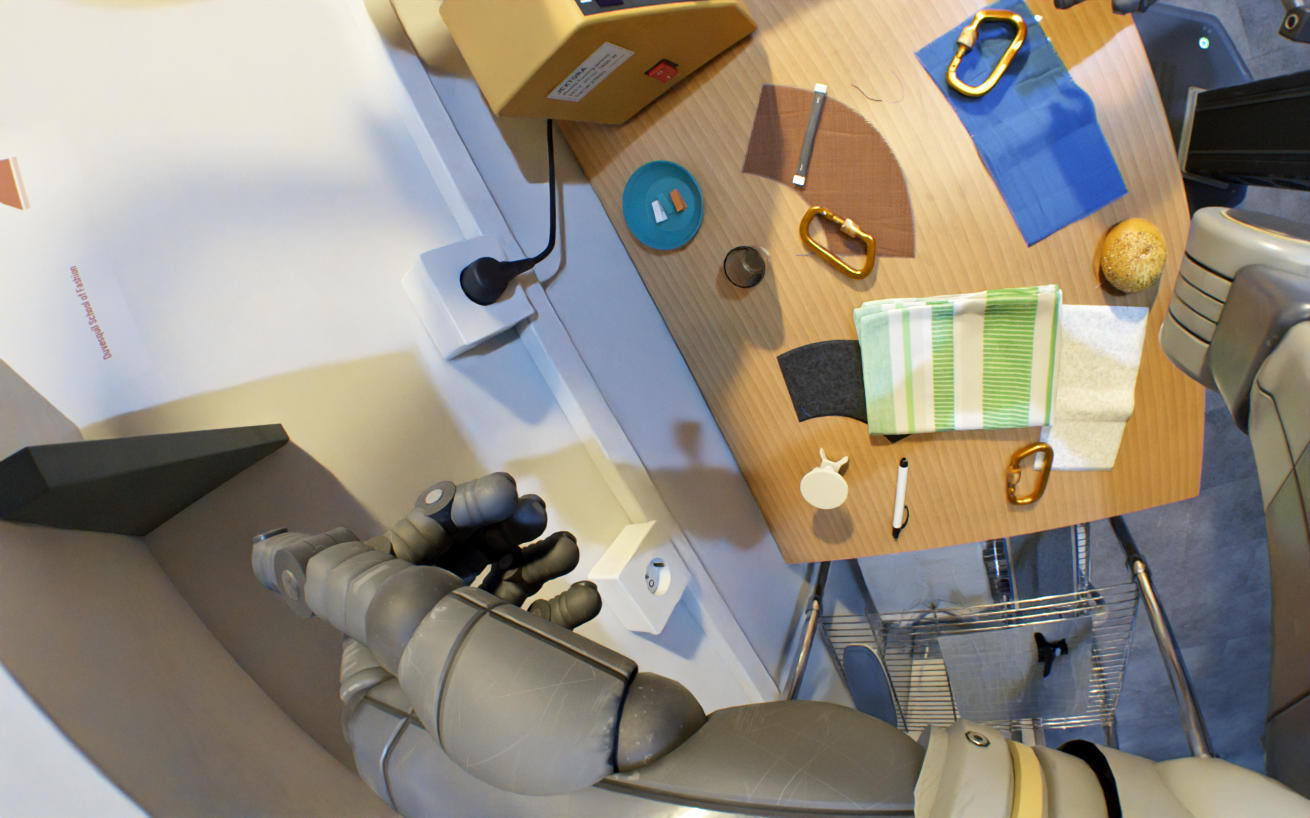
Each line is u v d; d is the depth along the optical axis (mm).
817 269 487
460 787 51
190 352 199
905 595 896
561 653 63
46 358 126
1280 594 55
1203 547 909
